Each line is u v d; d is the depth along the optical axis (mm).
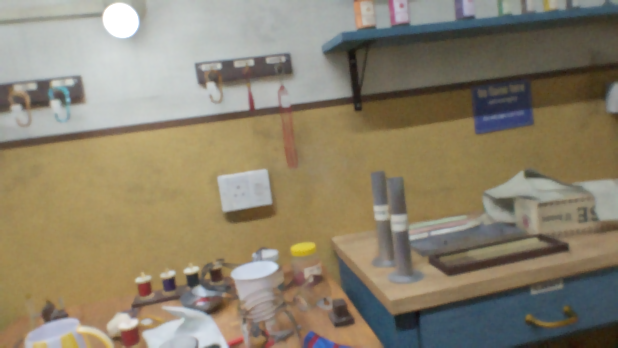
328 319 891
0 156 1078
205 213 1188
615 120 1413
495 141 1337
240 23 1158
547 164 1380
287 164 1219
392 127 1268
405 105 1269
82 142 1111
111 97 1114
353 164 1256
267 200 1181
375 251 1099
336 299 881
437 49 1272
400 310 832
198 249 1193
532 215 1048
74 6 1067
